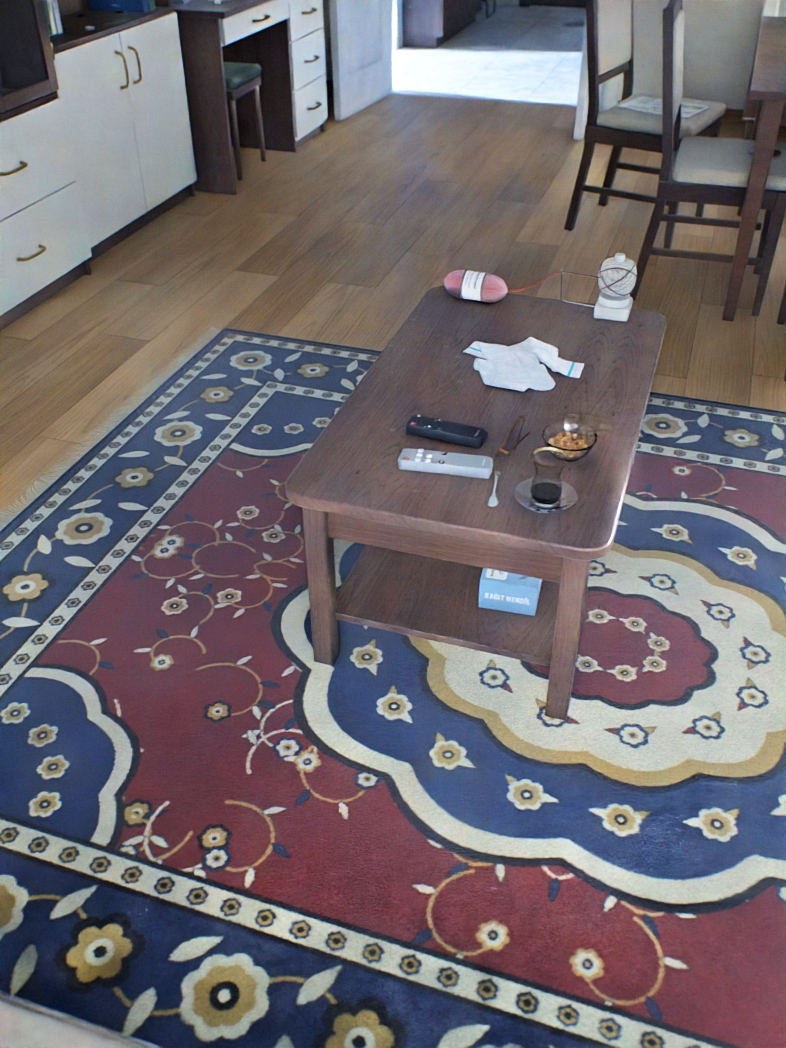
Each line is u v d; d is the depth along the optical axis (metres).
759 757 1.847
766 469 2.638
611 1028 1.442
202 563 2.326
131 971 1.516
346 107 5.540
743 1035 1.432
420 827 1.726
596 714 1.937
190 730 1.909
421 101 5.891
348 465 1.847
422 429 1.915
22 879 1.647
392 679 2.017
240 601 2.215
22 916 1.592
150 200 4.121
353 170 4.801
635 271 2.302
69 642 2.110
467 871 1.655
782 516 2.466
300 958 1.532
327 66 6.042
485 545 1.757
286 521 2.461
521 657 1.902
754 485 2.577
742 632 2.124
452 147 5.108
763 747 1.866
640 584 2.256
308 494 1.770
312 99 5.091
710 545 2.371
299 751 1.866
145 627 2.147
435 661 2.058
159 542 2.393
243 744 1.880
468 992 1.487
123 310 3.495
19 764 1.844
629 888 1.627
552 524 1.693
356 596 2.036
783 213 3.200
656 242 3.998
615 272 2.285
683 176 3.226
